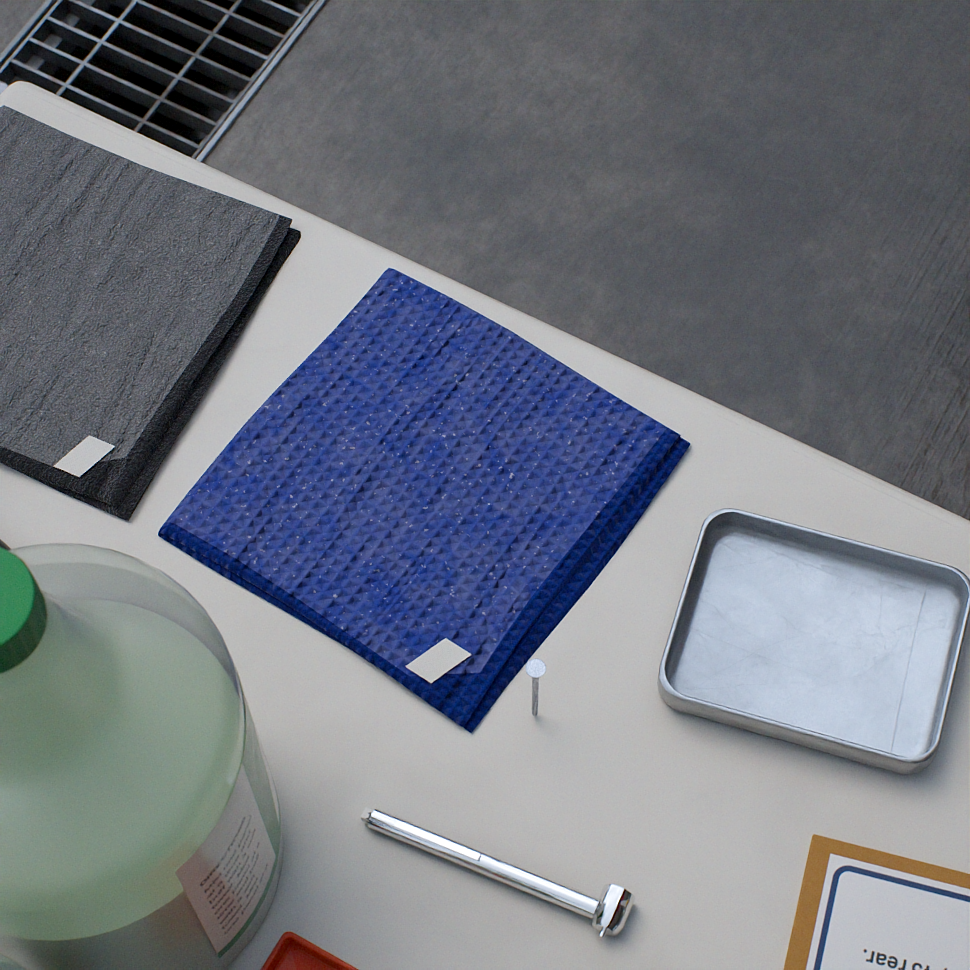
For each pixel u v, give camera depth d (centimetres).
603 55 216.1
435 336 112.7
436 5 219.8
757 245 204.6
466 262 204.5
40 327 113.2
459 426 109.9
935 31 216.6
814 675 103.4
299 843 100.2
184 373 111.5
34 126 119.5
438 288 114.8
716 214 206.5
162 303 113.7
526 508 107.8
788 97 213.0
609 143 210.8
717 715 101.3
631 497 107.9
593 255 204.5
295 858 99.8
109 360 112.0
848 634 104.4
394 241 205.8
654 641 104.7
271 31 218.4
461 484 108.4
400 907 98.6
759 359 198.5
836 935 97.1
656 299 202.0
